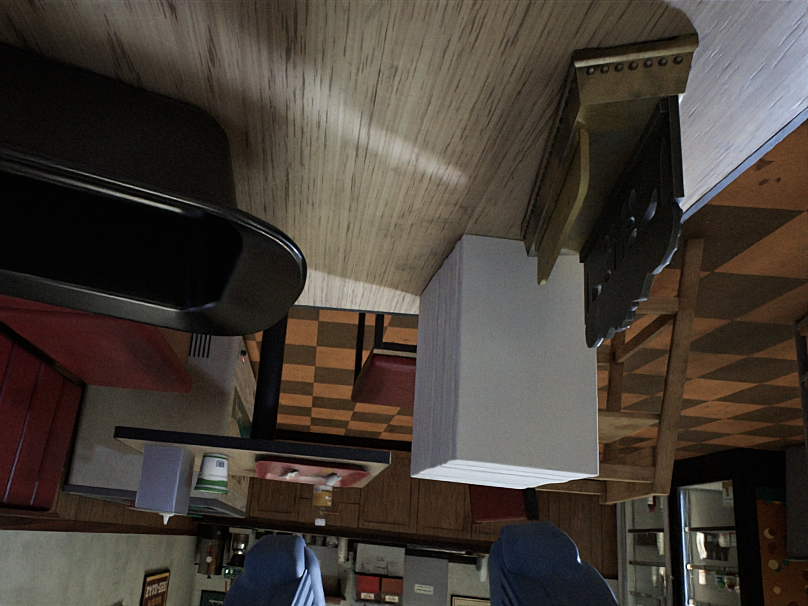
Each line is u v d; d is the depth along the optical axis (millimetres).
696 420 3123
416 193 295
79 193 316
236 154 280
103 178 199
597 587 115
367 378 1525
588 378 312
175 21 209
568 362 314
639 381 2589
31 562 1962
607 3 186
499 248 326
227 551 5050
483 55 210
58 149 213
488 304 318
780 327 1908
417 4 193
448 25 200
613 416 1470
